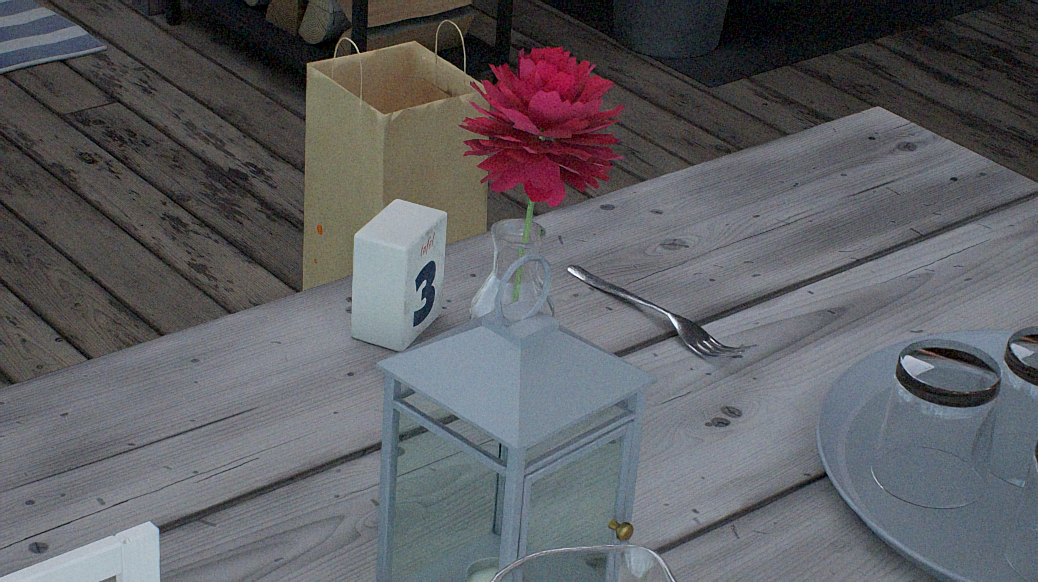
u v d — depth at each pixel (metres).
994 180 1.908
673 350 1.609
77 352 2.975
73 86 3.752
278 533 1.370
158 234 3.294
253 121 3.677
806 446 1.505
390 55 3.036
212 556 1.344
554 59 1.443
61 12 4.040
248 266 3.225
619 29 4.079
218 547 1.353
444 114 2.895
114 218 3.330
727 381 1.575
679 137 3.744
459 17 3.731
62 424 1.459
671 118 3.813
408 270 1.540
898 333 1.656
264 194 3.437
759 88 3.959
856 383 1.556
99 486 1.399
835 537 1.410
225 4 3.897
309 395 1.514
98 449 1.436
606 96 3.878
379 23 3.614
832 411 1.517
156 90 3.760
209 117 3.678
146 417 1.474
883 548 1.402
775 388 1.571
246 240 3.297
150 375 1.522
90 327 3.036
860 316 1.675
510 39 3.768
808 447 1.504
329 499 1.407
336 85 2.906
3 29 3.932
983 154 3.771
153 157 3.527
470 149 2.950
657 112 3.831
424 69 3.050
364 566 1.346
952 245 1.794
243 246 3.279
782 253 1.756
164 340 1.566
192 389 1.510
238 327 1.590
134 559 1.086
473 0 4.246
